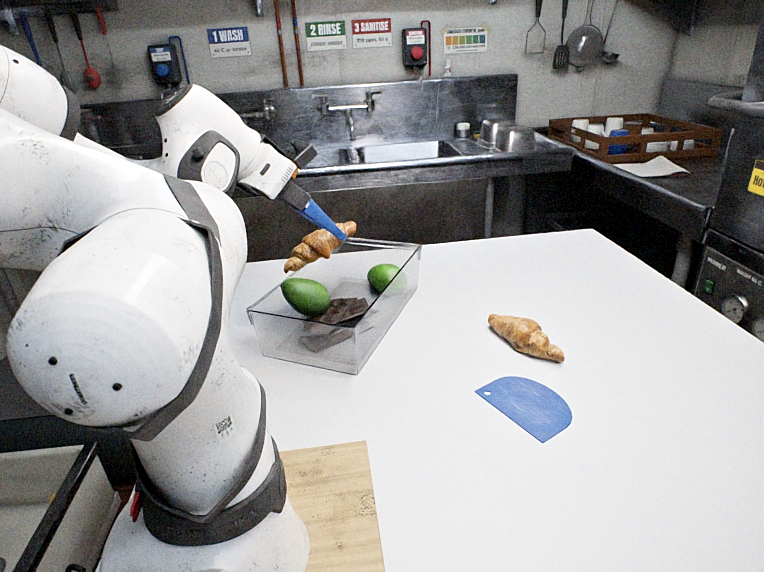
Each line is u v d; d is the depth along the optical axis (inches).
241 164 28.40
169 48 76.88
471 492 23.02
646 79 90.60
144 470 15.83
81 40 75.45
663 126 91.51
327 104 81.79
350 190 67.22
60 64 78.58
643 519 21.14
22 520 57.30
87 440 60.77
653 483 22.80
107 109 80.70
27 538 55.04
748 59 72.74
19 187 11.72
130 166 13.87
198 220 13.56
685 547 19.83
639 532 20.60
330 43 81.78
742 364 30.35
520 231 102.10
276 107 83.72
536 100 90.16
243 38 79.93
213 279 12.18
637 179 57.05
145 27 77.69
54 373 9.37
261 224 67.97
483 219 71.45
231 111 27.60
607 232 92.87
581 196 99.96
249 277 46.11
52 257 13.79
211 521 15.32
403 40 80.96
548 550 20.15
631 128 78.33
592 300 38.69
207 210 14.41
